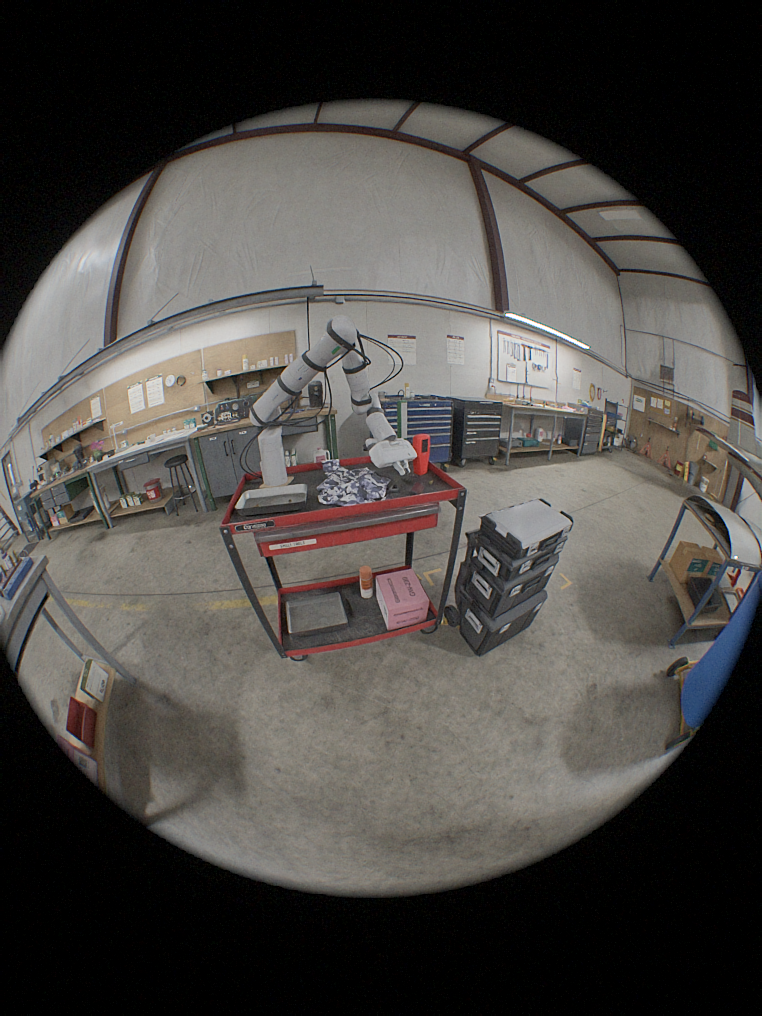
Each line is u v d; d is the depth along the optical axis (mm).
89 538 1965
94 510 2367
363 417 3369
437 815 377
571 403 4067
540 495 2702
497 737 684
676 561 921
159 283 1775
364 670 1109
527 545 811
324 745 730
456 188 1875
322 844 237
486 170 1424
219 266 2032
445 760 635
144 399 2326
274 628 1332
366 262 2575
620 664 754
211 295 2231
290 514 740
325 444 3395
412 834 296
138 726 500
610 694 627
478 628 1053
